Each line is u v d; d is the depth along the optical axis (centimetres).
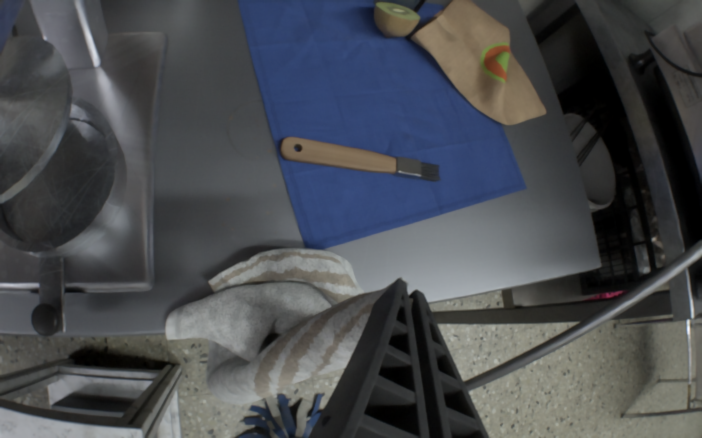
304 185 33.4
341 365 19.3
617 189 81.5
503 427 119.3
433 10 47.5
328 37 38.9
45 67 13.6
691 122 43.7
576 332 48.6
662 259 87.4
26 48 13.2
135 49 27.4
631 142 87.7
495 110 44.1
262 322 26.8
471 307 126.6
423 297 13.2
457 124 42.6
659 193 48.3
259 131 33.2
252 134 32.9
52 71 13.8
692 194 51.3
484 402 118.9
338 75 38.0
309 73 36.7
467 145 42.4
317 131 35.3
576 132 80.4
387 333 9.7
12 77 12.4
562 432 129.4
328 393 100.7
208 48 33.3
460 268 37.7
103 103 25.3
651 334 172.2
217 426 86.7
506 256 40.6
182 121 30.6
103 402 64.0
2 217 19.1
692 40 41.4
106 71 25.9
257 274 28.6
